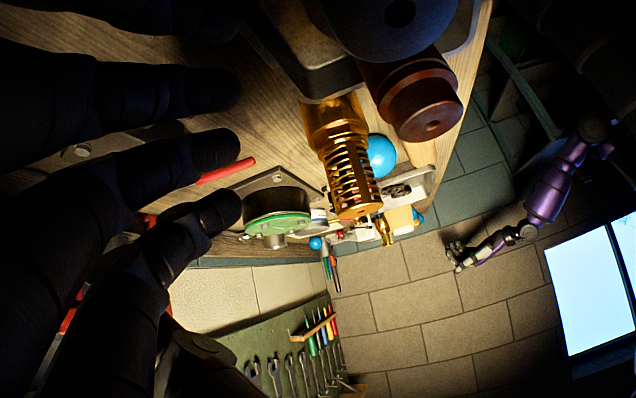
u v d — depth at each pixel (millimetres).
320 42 173
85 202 51
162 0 51
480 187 1177
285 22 150
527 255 989
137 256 77
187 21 62
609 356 687
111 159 71
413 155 313
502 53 806
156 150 95
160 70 79
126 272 70
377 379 1142
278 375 642
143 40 129
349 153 191
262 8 134
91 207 52
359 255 1373
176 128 215
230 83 107
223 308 634
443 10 52
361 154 219
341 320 1318
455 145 1284
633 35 529
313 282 1262
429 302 1153
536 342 851
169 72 82
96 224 52
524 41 803
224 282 679
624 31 258
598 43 299
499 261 1050
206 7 63
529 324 895
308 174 426
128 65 65
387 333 1197
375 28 57
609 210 812
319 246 1072
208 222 120
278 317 802
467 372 963
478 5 116
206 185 377
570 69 754
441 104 99
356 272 1356
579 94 980
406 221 722
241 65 180
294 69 177
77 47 111
